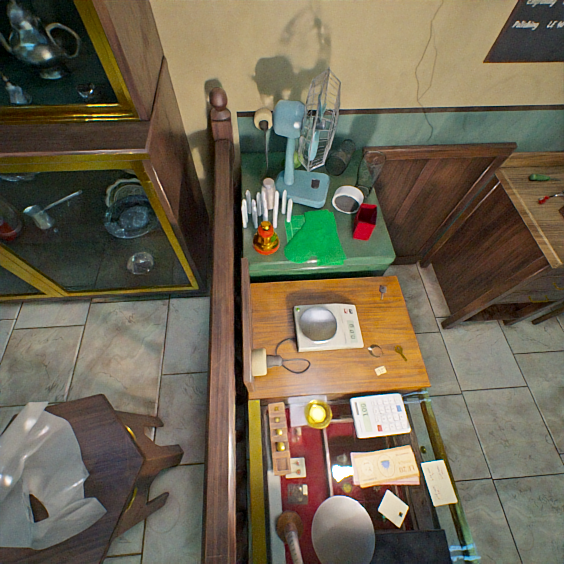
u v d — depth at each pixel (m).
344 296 0.961
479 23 0.873
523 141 1.261
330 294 0.964
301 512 0.840
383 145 1.231
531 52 0.942
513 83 1.038
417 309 1.952
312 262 0.960
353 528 0.552
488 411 1.660
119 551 0.987
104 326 1.357
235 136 1.148
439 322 1.910
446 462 0.763
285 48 0.896
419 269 2.102
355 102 1.060
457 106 1.100
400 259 2.042
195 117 1.069
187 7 0.796
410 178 1.391
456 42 0.913
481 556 1.363
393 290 0.975
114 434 0.708
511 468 1.531
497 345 1.844
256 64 0.930
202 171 1.287
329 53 0.916
